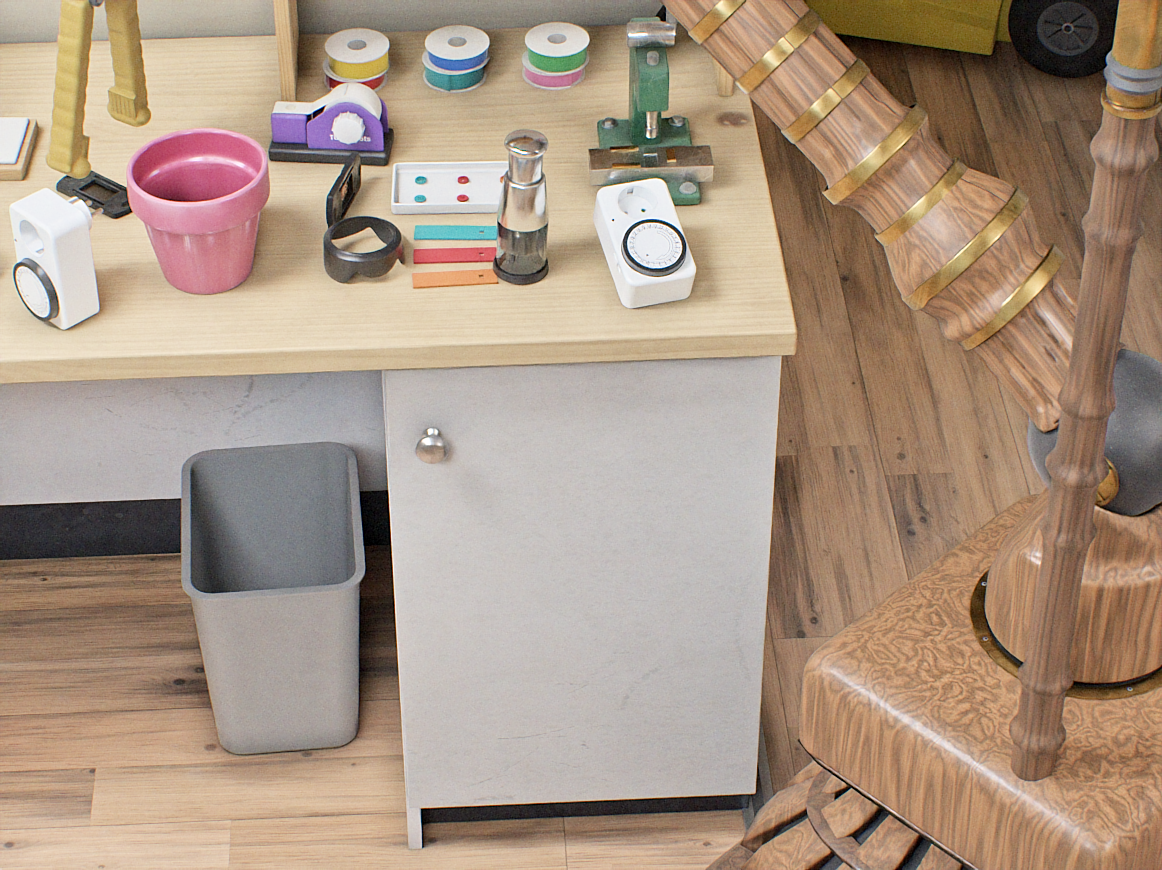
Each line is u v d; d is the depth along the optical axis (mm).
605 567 2937
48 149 2967
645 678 3044
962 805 2441
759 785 3301
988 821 2423
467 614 2968
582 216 2867
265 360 2697
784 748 3352
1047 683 2320
